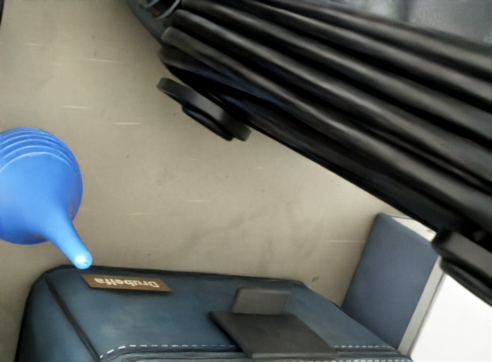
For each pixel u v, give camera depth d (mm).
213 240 426
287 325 372
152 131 368
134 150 369
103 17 322
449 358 474
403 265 458
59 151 306
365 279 489
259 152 406
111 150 363
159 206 396
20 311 391
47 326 353
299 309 420
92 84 339
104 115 351
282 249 456
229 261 441
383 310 475
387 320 472
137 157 372
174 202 399
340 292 504
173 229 408
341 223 468
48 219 280
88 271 383
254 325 359
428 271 439
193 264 429
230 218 423
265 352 334
